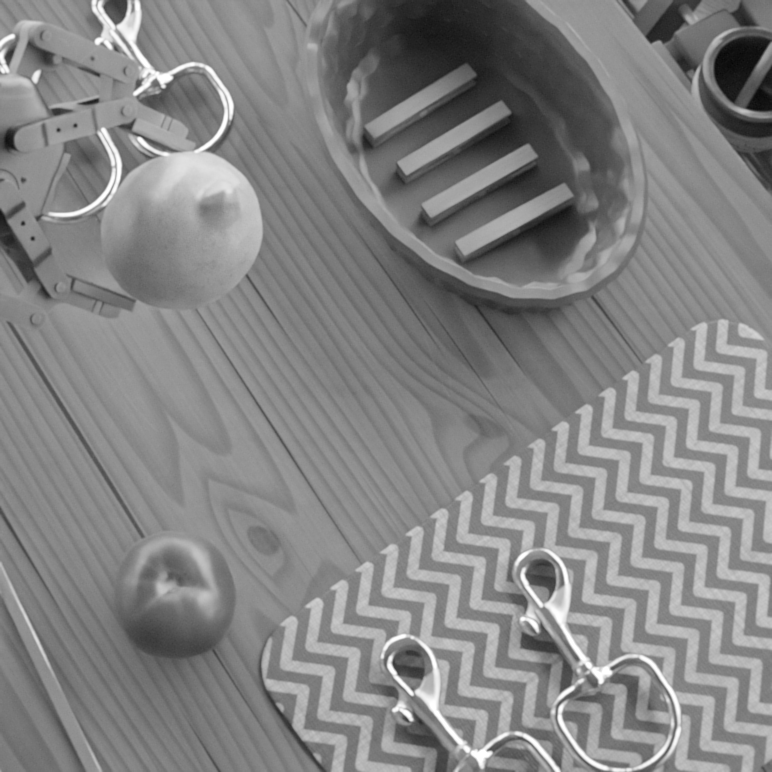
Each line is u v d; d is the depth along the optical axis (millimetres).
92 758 1015
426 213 1111
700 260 1123
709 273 1120
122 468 1074
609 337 1106
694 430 1085
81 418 1084
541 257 1114
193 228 940
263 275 1116
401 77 1153
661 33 1583
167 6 1178
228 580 1011
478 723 1025
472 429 1085
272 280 1115
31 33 930
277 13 1177
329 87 1112
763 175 1981
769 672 1037
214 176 950
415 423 1086
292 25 1174
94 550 1058
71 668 1035
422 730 1024
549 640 1042
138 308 1108
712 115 1449
